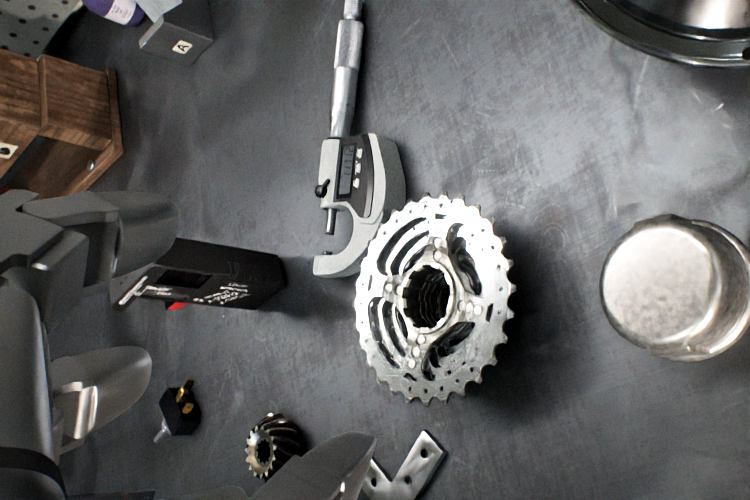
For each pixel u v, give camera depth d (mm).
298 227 555
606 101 391
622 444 364
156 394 666
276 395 551
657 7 302
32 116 716
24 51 889
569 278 395
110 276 227
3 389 139
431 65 481
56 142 857
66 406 245
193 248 510
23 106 713
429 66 482
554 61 417
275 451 512
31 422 138
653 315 326
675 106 365
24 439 135
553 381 394
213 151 648
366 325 443
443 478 436
